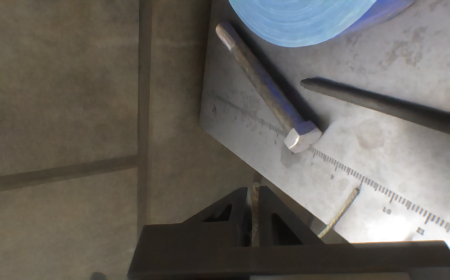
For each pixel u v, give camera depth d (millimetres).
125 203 365
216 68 307
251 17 182
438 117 139
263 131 257
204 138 395
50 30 250
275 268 76
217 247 83
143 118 336
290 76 223
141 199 381
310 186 220
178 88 342
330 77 194
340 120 191
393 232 171
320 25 142
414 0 142
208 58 318
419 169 155
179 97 347
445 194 146
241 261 79
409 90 154
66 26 255
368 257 74
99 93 294
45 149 287
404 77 155
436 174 148
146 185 377
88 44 270
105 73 289
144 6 288
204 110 339
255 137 267
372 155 176
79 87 281
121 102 311
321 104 202
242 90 275
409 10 150
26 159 281
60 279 357
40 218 312
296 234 110
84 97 287
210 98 324
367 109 175
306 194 224
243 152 286
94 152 316
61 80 270
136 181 361
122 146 332
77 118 292
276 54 232
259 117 259
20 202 294
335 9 132
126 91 309
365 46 171
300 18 151
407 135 158
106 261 386
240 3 186
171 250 85
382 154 171
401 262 71
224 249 82
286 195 569
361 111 178
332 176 202
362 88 176
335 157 198
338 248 77
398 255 73
